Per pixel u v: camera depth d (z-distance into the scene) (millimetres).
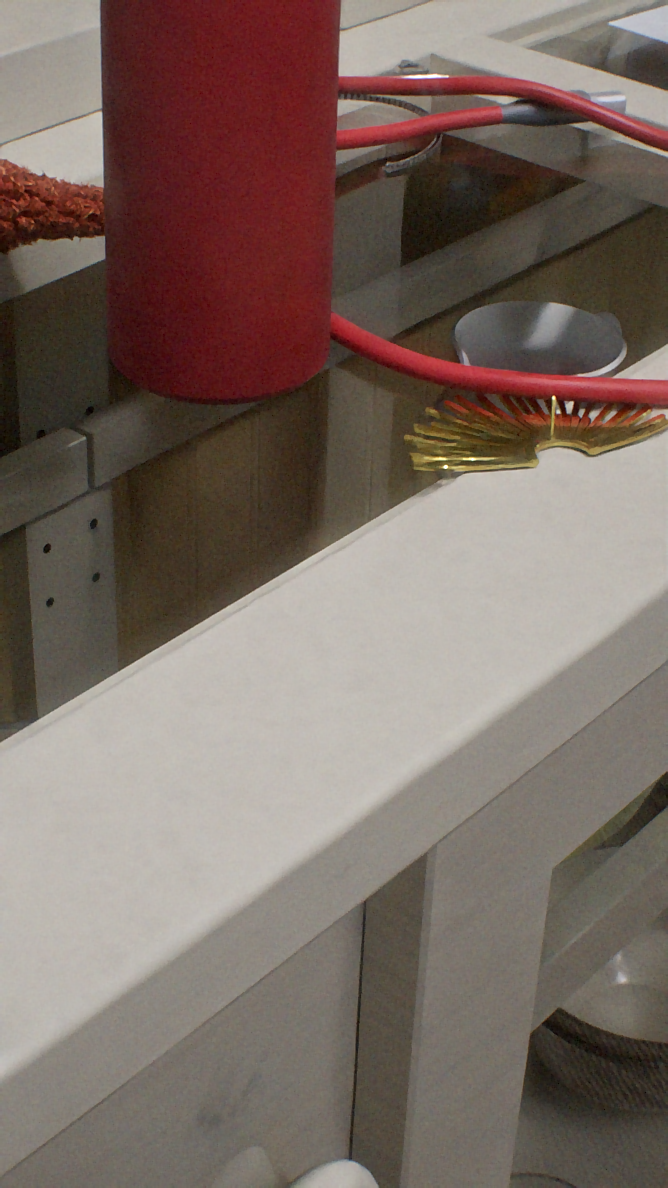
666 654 425
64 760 357
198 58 421
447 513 431
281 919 341
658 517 432
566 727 400
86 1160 400
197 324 456
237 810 347
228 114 428
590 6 761
